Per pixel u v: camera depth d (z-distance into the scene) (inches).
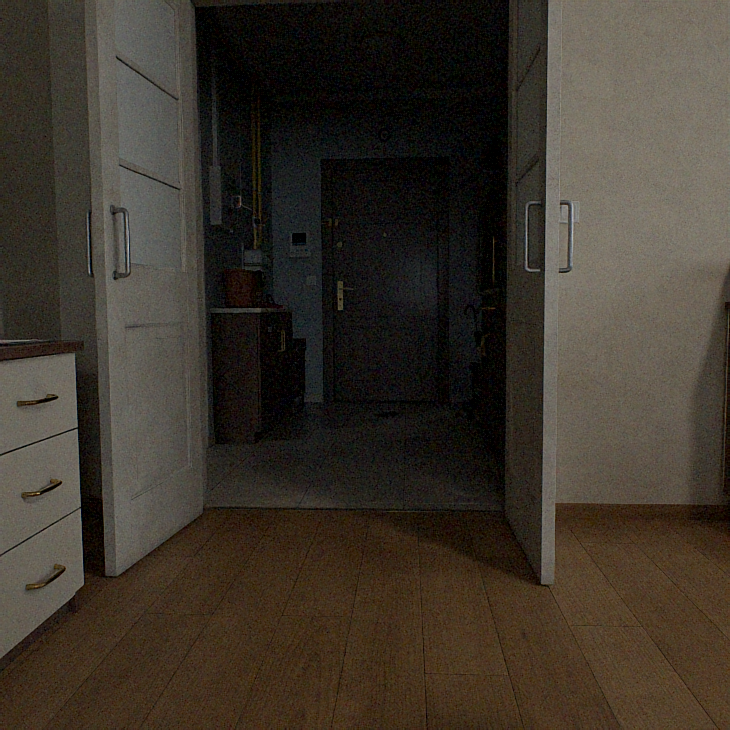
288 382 198.60
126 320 82.85
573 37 98.13
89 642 65.45
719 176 98.26
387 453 151.56
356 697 55.78
